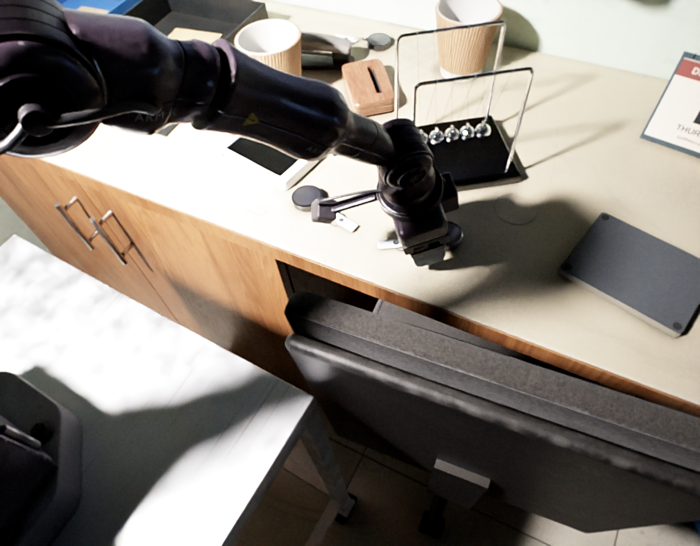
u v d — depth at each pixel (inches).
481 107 31.63
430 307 24.06
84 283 26.63
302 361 19.18
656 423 14.92
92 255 47.81
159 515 19.82
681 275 23.23
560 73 32.93
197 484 20.39
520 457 18.71
